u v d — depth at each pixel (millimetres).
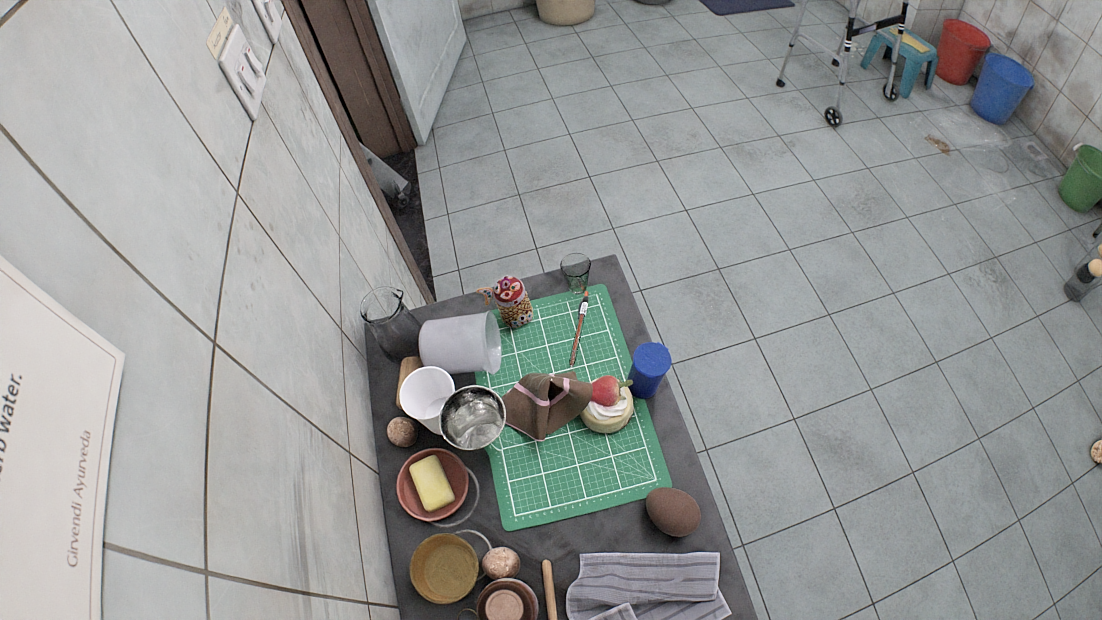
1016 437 1377
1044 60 1887
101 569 224
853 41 2609
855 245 1849
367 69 1996
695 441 1540
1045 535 1195
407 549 698
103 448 250
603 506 702
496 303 827
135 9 360
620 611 612
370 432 787
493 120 2438
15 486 179
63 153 265
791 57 2537
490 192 2176
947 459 1388
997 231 1814
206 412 384
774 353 1659
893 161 2068
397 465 766
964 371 1528
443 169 2288
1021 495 1278
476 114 2480
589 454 744
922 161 2056
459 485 740
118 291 308
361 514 649
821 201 1979
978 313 1633
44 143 247
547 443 759
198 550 319
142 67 369
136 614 237
